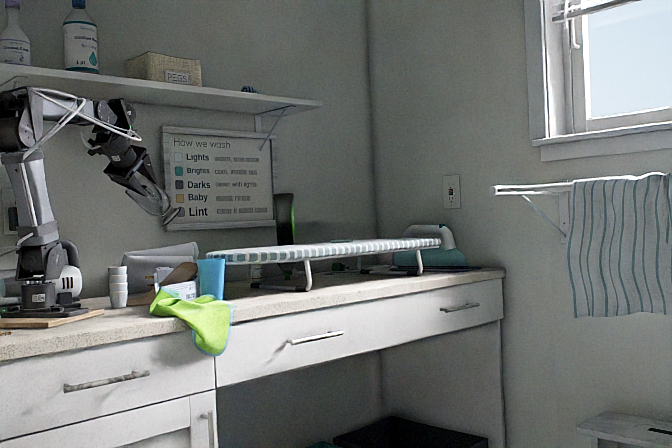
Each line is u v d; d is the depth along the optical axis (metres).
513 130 2.102
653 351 1.809
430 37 2.331
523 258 2.093
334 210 2.412
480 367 2.192
